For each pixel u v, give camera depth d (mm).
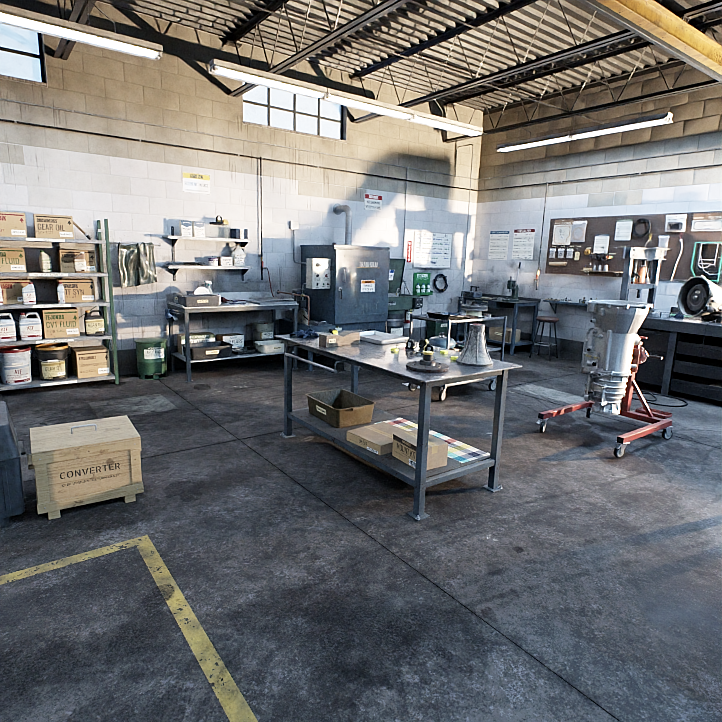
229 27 6004
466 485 3504
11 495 2765
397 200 8328
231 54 6385
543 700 1804
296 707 1746
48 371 5481
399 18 5703
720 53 4631
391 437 3551
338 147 7512
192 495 3240
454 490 3422
